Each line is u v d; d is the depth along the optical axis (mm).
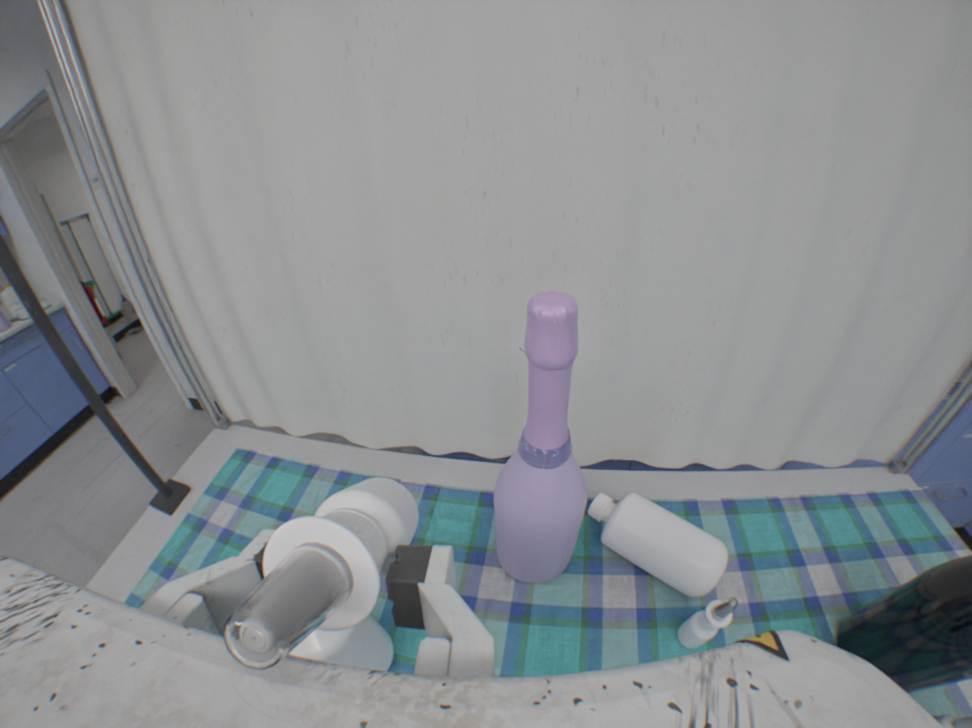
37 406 1586
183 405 2108
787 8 169
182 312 495
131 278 1505
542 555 319
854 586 273
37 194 1382
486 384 455
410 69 267
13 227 1414
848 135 207
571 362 230
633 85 242
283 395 543
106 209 1267
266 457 550
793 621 266
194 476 512
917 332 276
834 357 326
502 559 367
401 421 534
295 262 400
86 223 2660
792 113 218
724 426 428
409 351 443
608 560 379
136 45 258
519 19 230
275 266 422
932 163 192
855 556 301
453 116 285
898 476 372
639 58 228
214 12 239
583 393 432
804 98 206
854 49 166
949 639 132
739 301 329
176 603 55
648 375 416
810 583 294
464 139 296
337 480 509
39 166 2055
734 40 195
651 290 356
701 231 303
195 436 1841
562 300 216
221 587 67
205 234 397
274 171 336
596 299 363
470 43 245
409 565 81
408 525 108
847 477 397
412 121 298
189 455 1708
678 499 434
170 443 1790
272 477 514
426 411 497
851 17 153
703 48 210
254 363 517
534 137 291
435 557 84
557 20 219
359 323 441
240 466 533
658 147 273
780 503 392
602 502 394
